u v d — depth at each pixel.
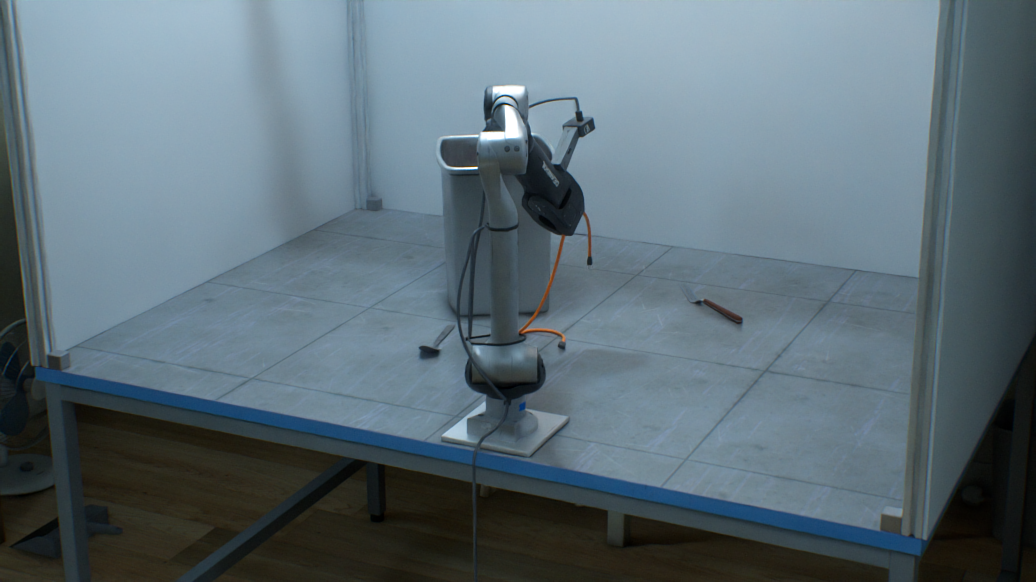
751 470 2.550
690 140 3.555
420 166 3.872
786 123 3.451
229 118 3.440
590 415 2.757
